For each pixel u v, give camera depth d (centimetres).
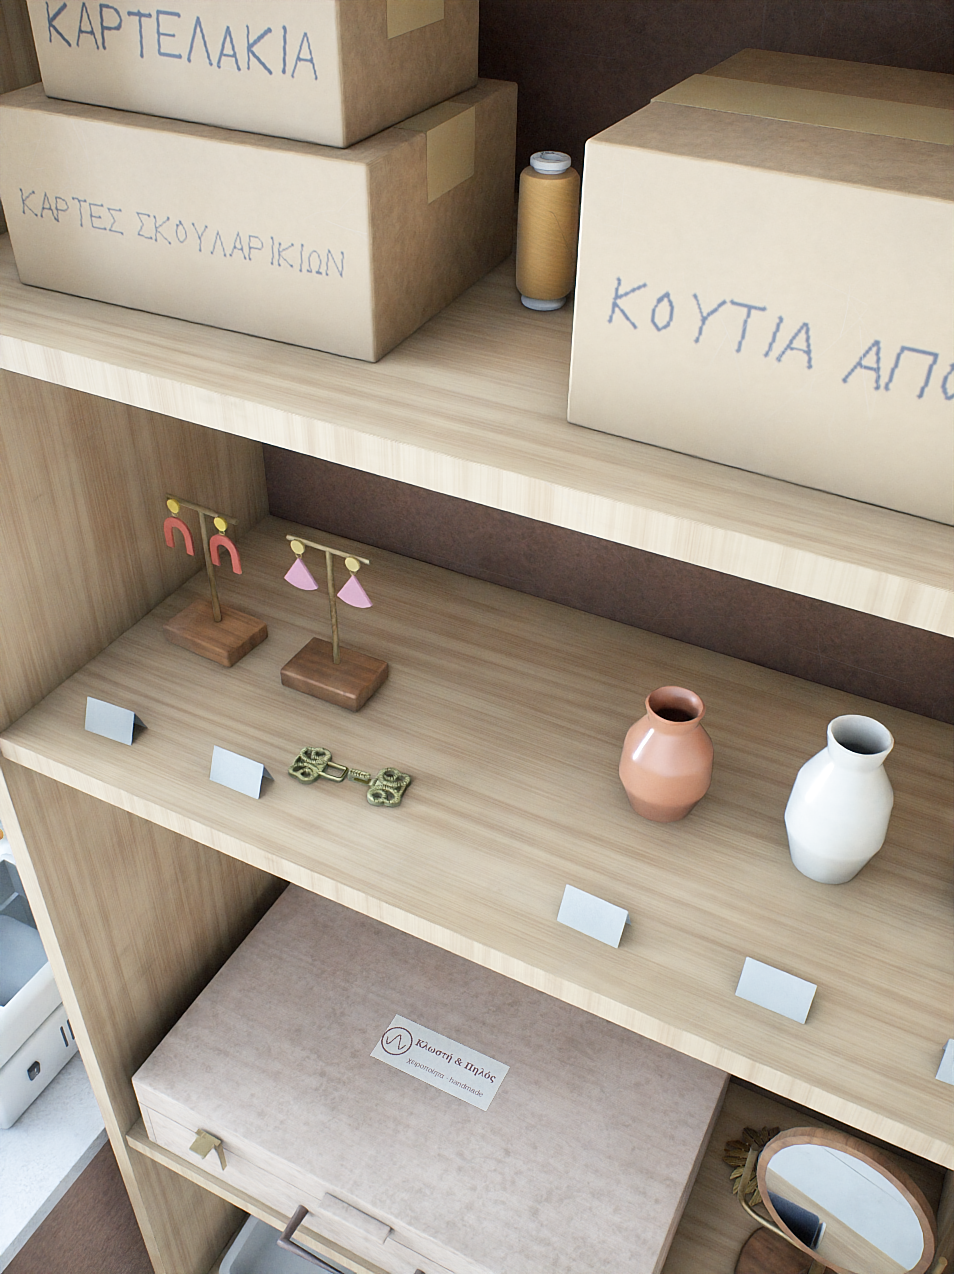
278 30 46.3
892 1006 60.1
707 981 61.1
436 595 87.3
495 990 105.2
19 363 54.1
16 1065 108.4
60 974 90.1
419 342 53.6
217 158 49.2
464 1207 89.9
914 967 62.0
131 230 53.3
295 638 83.1
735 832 69.3
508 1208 89.9
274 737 75.1
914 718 77.4
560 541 83.7
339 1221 90.6
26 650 74.9
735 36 60.5
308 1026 102.0
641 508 42.8
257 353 52.4
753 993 60.1
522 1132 94.7
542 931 63.5
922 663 75.7
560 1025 102.5
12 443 68.8
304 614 85.3
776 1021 59.3
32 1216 104.6
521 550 85.8
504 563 87.3
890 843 68.8
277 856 67.3
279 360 51.9
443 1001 104.2
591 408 46.7
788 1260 95.5
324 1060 99.5
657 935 63.4
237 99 48.8
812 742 75.5
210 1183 101.2
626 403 45.8
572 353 45.8
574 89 65.7
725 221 40.0
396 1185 91.2
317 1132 94.5
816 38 58.8
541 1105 96.6
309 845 68.0
